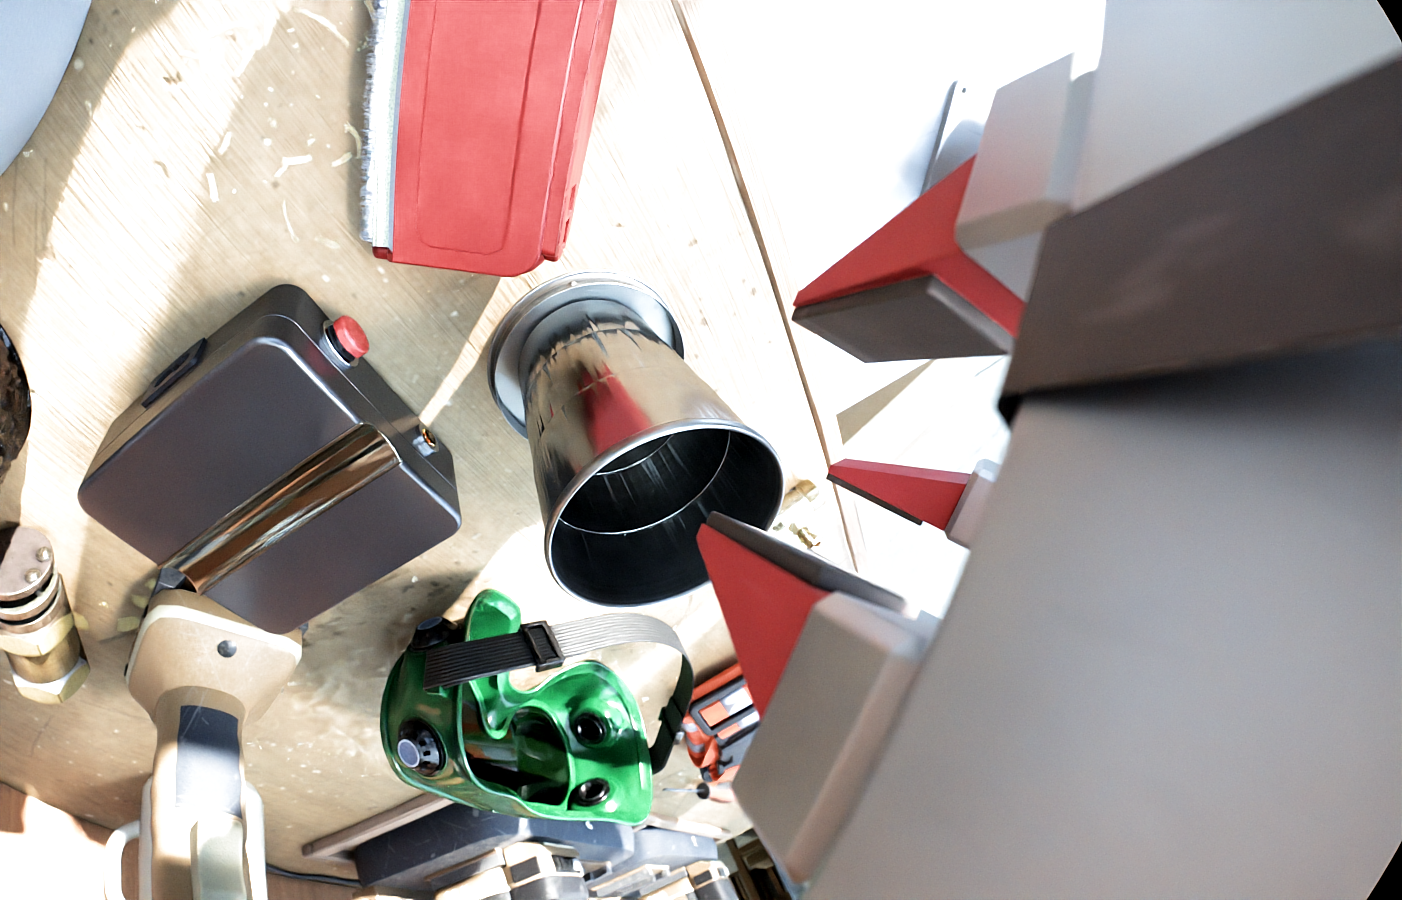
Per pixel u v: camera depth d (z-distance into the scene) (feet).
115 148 0.351
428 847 1.221
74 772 0.753
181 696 0.578
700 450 0.631
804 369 0.828
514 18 0.381
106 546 0.557
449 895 1.211
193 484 0.450
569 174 0.476
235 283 0.472
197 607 0.603
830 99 1.030
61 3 0.223
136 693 0.605
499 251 0.490
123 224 0.391
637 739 1.109
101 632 0.619
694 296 0.684
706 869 2.202
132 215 0.391
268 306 0.449
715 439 0.607
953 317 0.175
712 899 2.109
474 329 0.605
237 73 0.367
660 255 0.635
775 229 0.667
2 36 0.172
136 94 0.336
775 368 0.805
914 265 0.168
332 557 0.564
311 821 1.145
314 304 0.504
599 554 0.572
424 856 1.211
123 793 0.844
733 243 0.659
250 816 0.901
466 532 0.776
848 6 0.920
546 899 1.166
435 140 0.427
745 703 1.264
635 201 0.585
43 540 0.485
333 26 0.379
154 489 0.435
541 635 0.746
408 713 0.690
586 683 1.115
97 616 0.603
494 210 0.470
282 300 0.460
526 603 0.916
